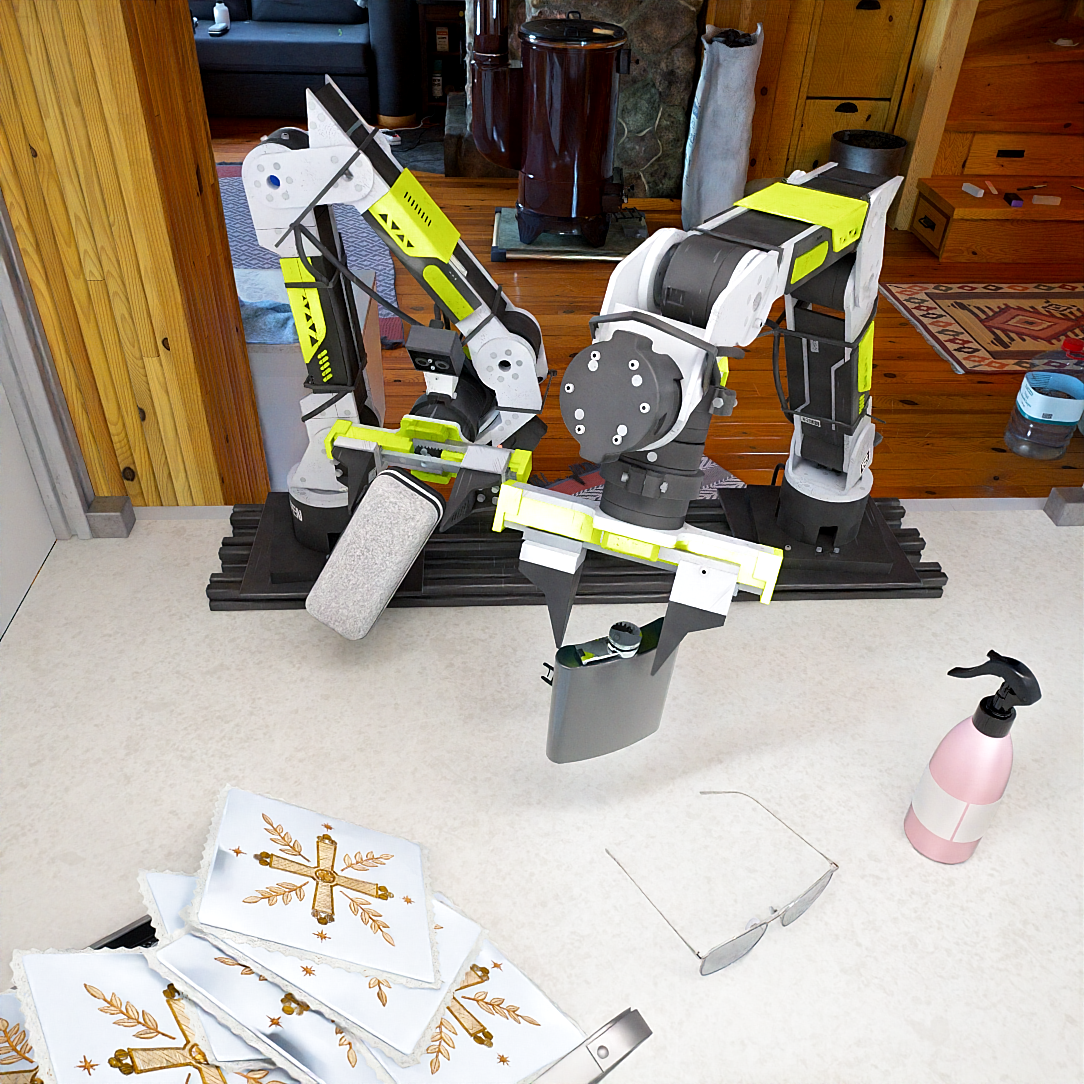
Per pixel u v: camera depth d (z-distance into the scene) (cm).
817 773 86.2
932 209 403.6
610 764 86.2
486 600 102.1
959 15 375.7
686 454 58.5
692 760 86.9
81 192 157.0
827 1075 65.4
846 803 83.7
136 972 55.0
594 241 381.0
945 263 396.2
